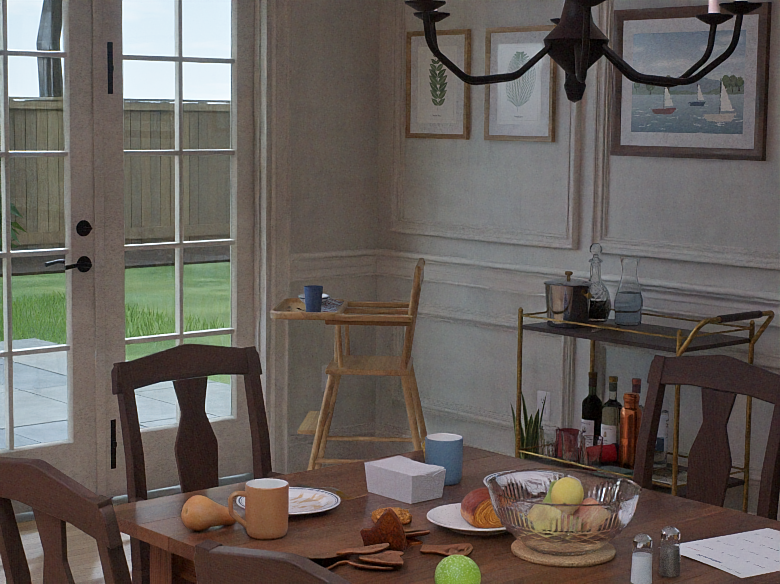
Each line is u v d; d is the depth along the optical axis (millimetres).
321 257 6647
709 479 3615
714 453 3611
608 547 2816
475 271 6425
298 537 2898
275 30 6406
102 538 2321
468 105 6397
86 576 5189
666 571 2664
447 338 6598
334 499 3117
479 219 6405
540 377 6202
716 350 5515
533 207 6170
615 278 5819
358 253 6780
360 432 6911
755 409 5431
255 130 6479
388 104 6785
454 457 3304
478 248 6420
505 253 6304
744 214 5412
